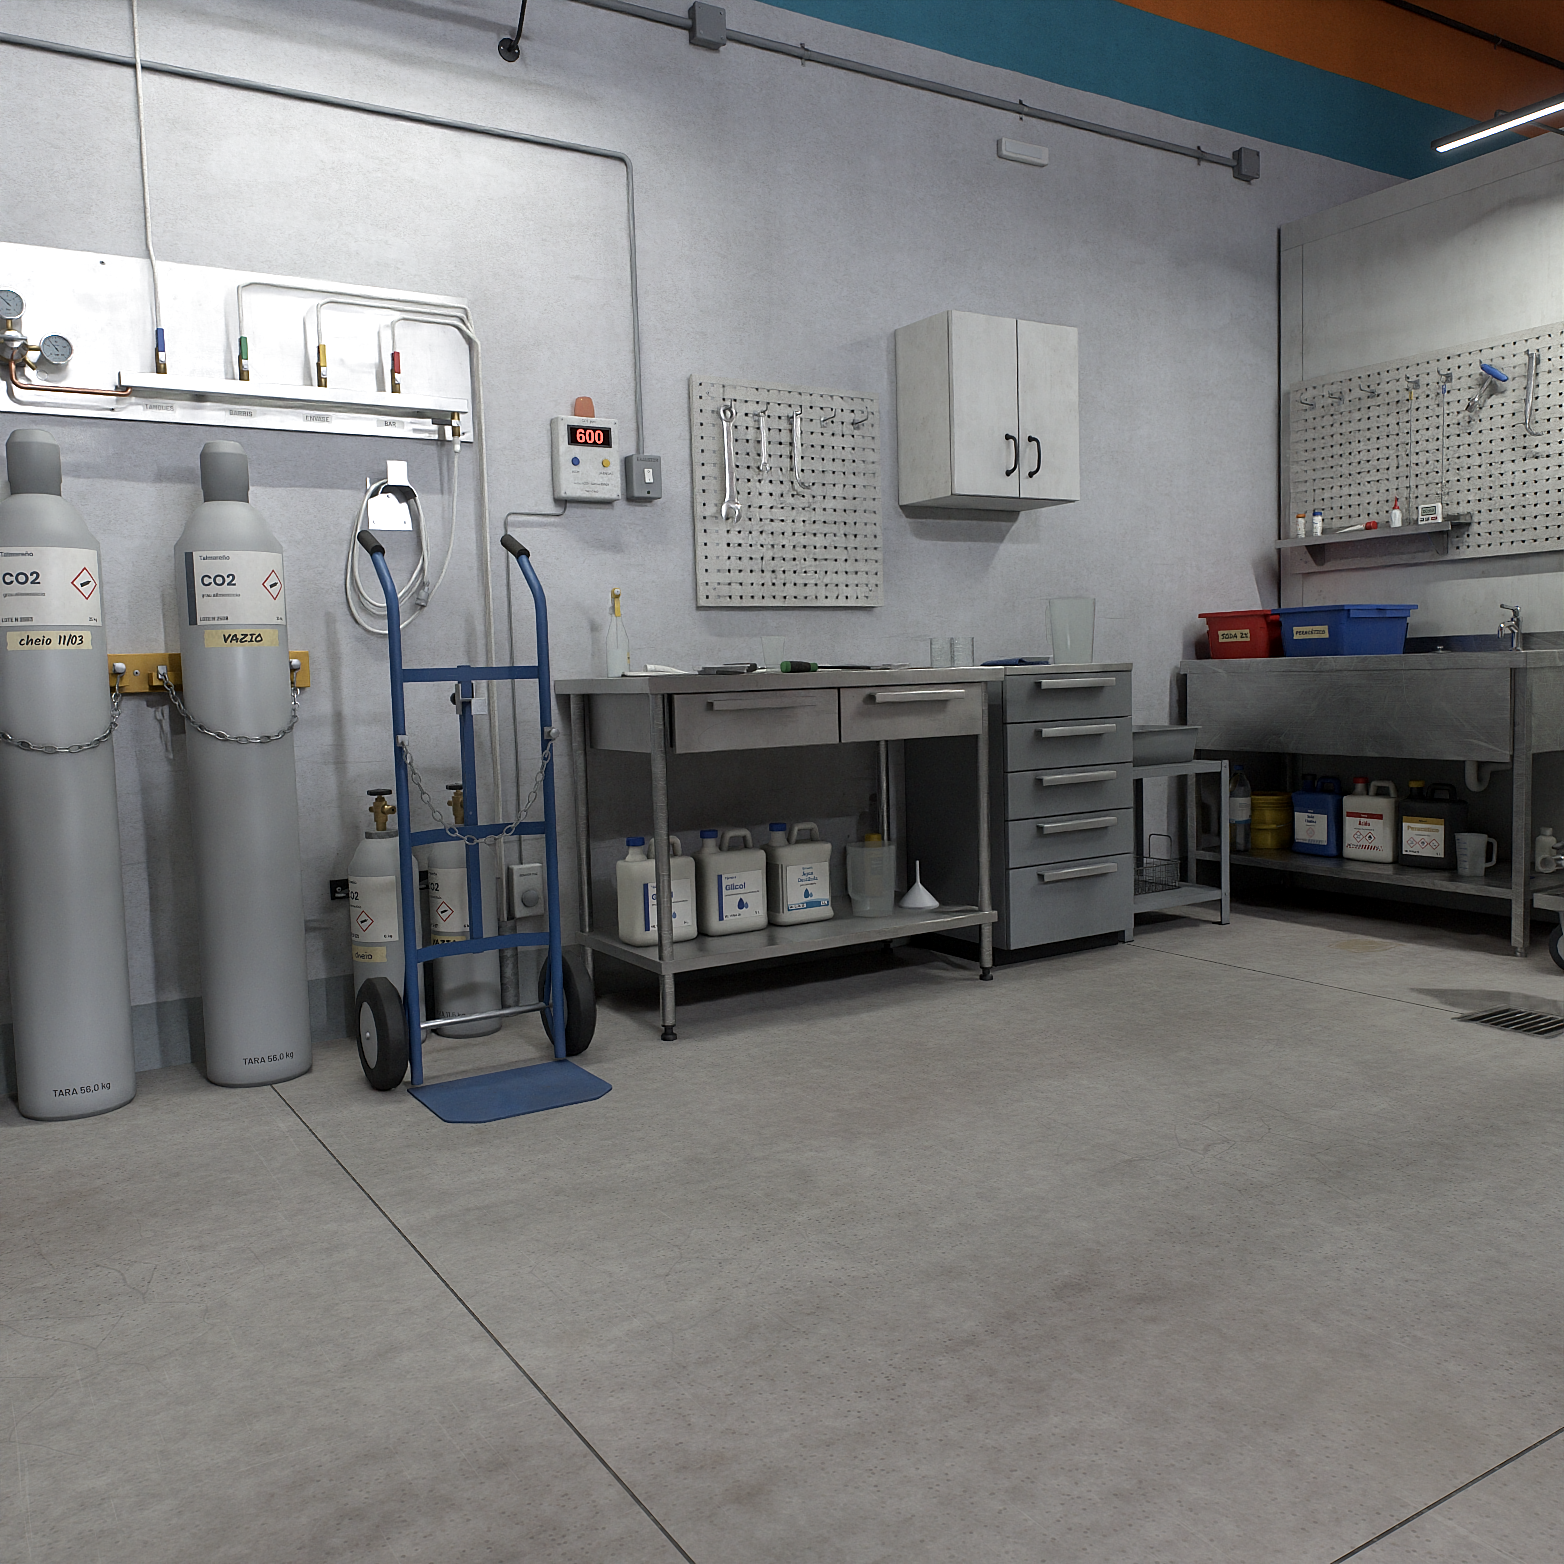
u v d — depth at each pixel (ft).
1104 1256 6.831
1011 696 13.062
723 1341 6.079
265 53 10.754
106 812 9.588
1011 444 13.828
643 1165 8.284
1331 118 17.624
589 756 12.531
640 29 12.440
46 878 9.318
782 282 13.372
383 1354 6.051
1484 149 19.429
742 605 13.193
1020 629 15.236
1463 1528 4.635
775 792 13.624
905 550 14.332
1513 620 14.685
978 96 14.443
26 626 9.183
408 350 11.427
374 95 11.215
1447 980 12.333
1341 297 16.439
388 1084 9.785
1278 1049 10.330
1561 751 14.577
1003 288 14.861
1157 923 15.386
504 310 11.892
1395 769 16.245
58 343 9.850
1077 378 14.261
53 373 10.052
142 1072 10.608
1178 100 16.137
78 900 9.413
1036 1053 10.412
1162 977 12.773
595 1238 7.231
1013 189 14.866
